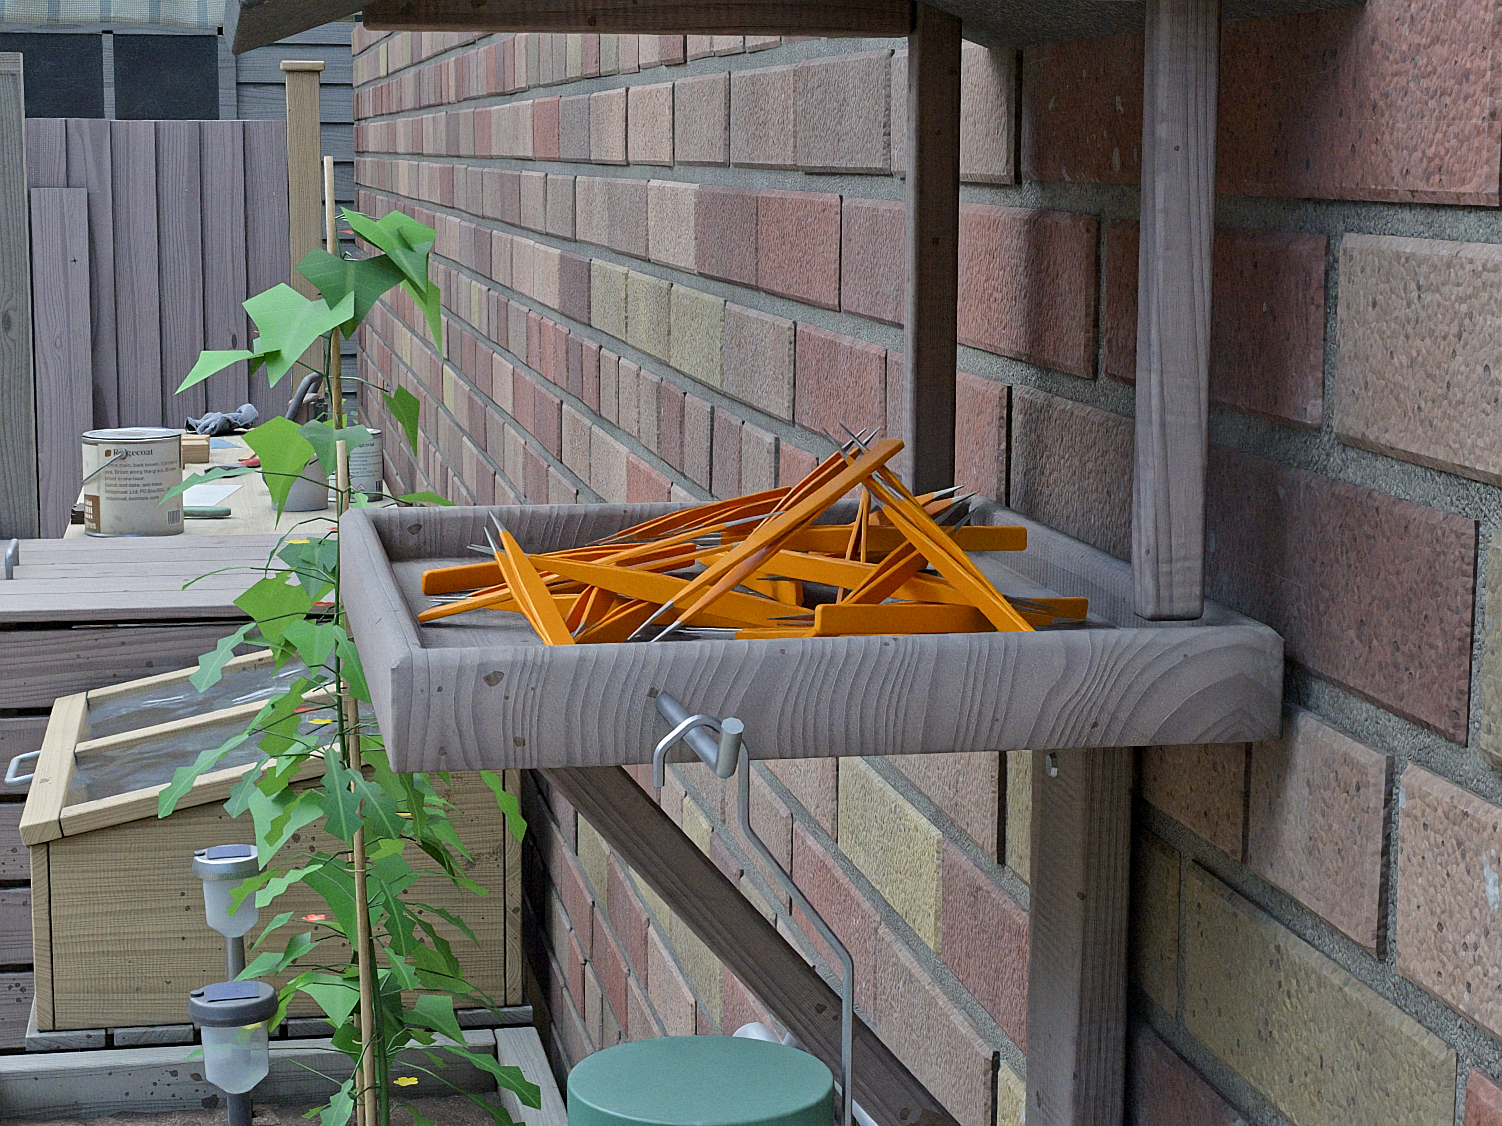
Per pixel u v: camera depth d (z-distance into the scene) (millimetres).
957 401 1258
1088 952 1014
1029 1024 1072
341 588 1129
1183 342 851
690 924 1003
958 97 1133
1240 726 862
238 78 8080
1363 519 818
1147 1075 1016
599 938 2526
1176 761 979
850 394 1475
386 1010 2567
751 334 1737
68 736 3154
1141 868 1024
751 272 1739
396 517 1130
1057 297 1105
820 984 1016
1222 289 926
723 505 1092
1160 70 839
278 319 2438
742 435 1775
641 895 2289
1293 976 878
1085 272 1068
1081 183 1085
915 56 1129
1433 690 773
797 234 1597
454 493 3986
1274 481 887
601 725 822
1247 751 919
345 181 8186
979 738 846
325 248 8207
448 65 3936
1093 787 1005
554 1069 2899
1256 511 903
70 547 3930
